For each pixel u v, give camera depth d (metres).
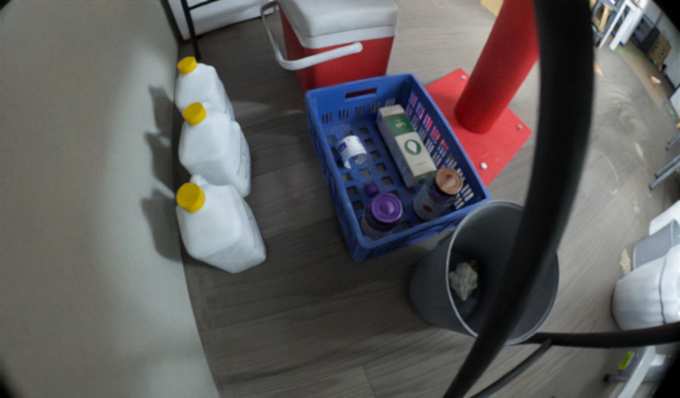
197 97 0.576
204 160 0.503
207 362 0.503
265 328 0.549
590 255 0.588
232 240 0.431
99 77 0.385
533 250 0.060
